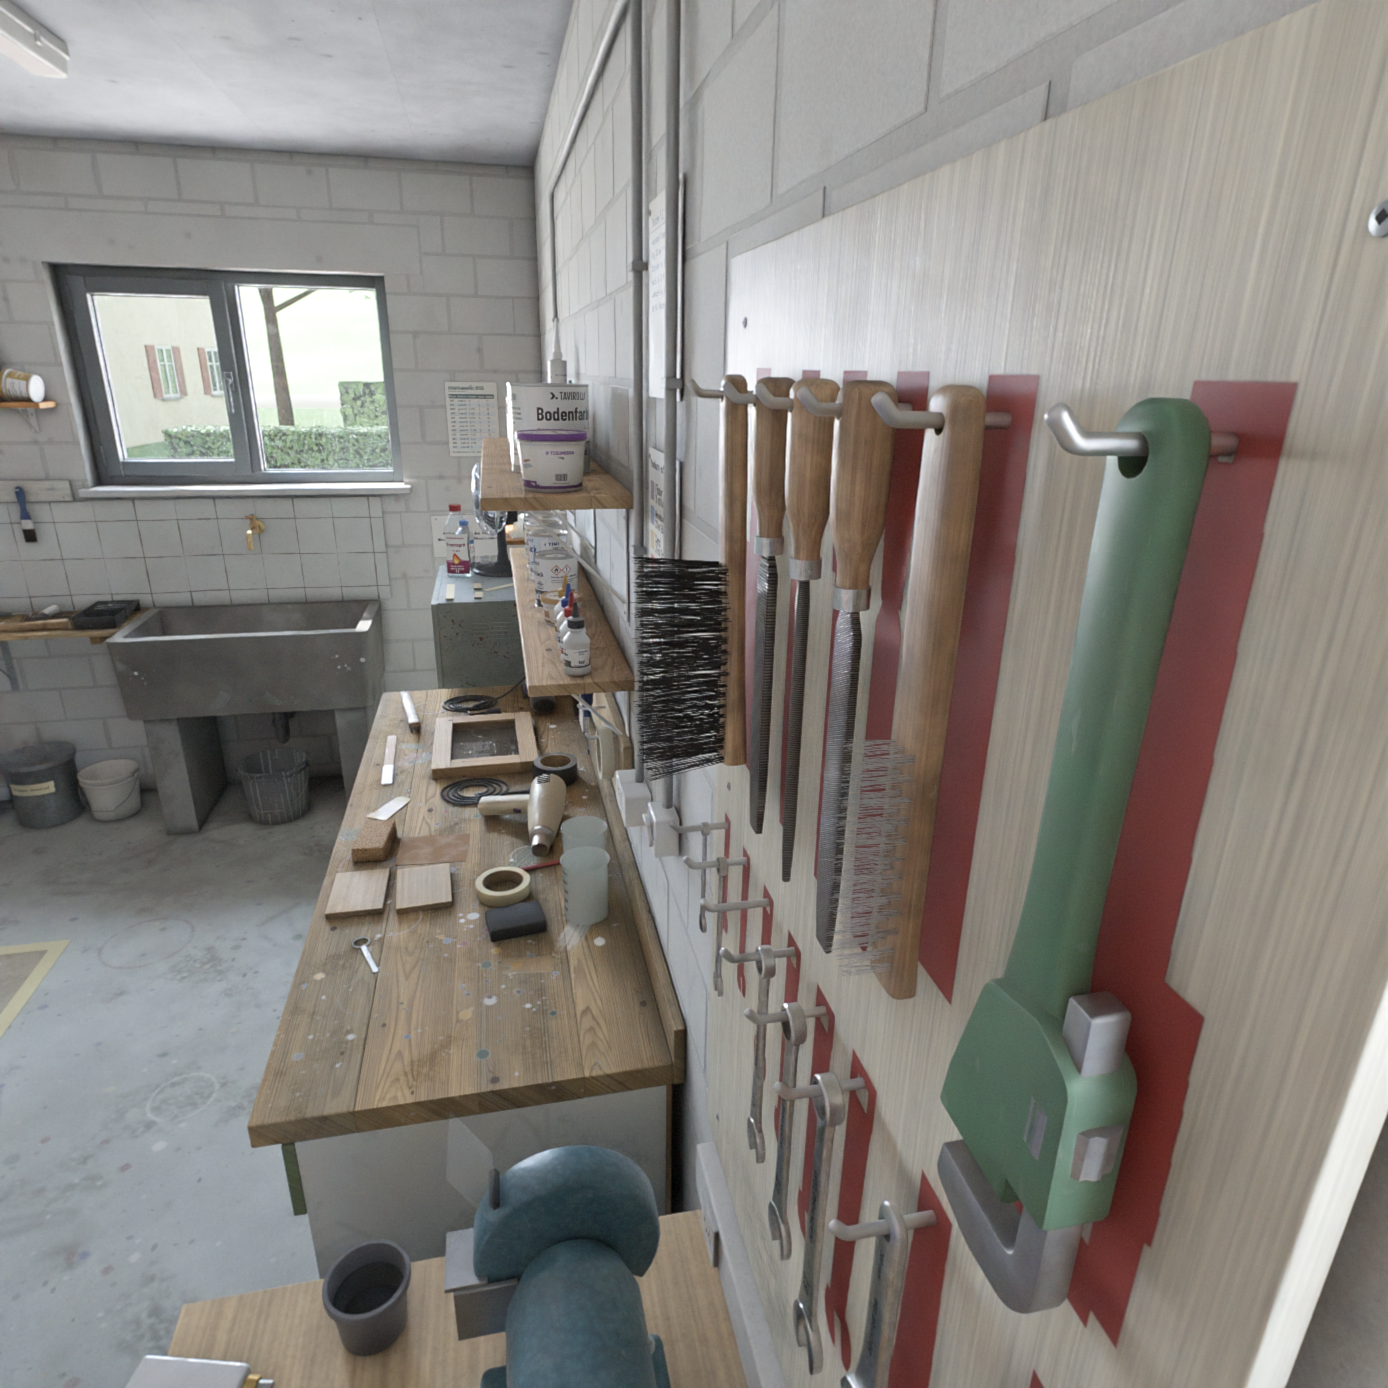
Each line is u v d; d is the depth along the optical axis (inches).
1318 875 8.59
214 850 137.01
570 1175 32.78
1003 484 13.47
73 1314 70.18
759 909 28.63
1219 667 9.61
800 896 24.39
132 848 137.18
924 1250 17.86
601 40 55.21
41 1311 70.36
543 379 143.42
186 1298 71.52
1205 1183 10.28
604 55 56.40
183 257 130.64
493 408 146.69
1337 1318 10.22
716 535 37.02
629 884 65.85
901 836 15.11
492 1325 33.51
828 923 19.52
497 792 82.17
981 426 12.64
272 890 126.90
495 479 63.72
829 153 22.79
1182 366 9.89
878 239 17.22
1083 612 10.05
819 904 19.97
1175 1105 10.66
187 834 141.50
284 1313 36.36
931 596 13.61
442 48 85.68
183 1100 90.64
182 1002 104.47
